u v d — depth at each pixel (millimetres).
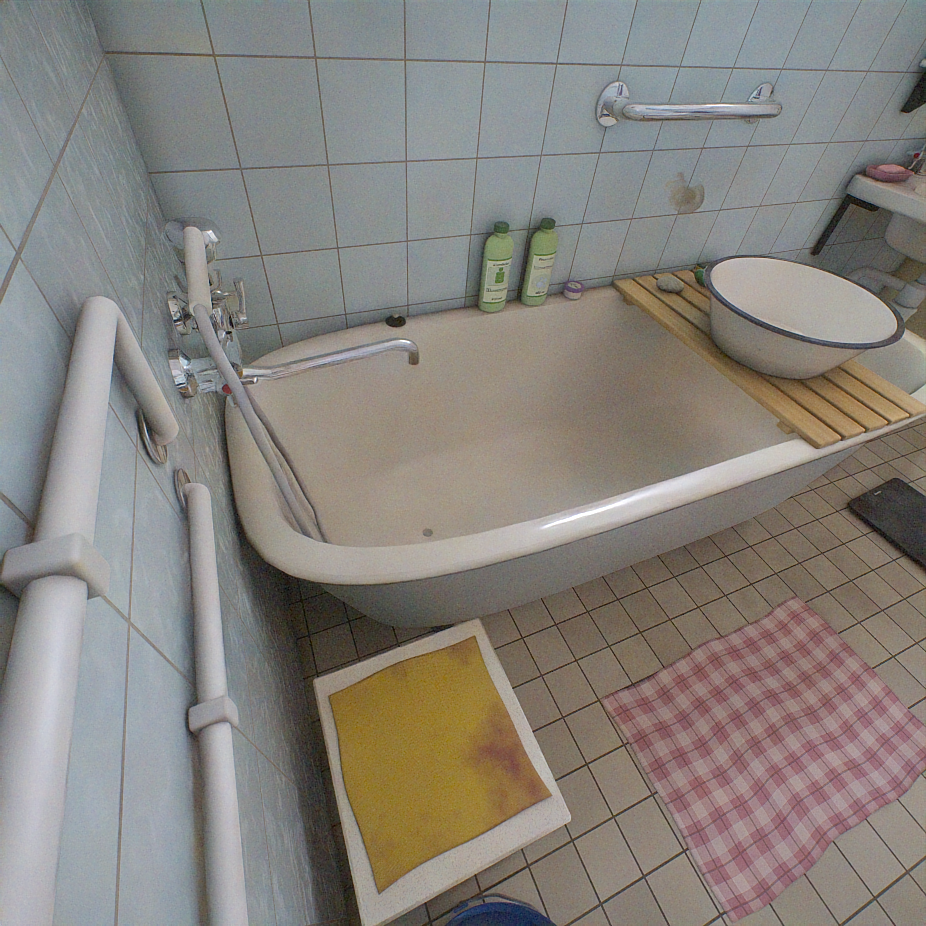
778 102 1054
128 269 483
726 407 1616
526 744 675
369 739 665
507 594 962
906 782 1047
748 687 1166
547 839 938
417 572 675
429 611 918
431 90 847
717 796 1006
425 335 1139
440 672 734
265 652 698
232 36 703
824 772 1050
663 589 1337
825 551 1467
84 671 217
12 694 150
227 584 562
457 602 907
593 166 1067
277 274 965
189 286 530
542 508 1294
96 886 186
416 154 910
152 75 699
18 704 148
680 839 952
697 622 1276
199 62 709
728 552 1439
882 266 1802
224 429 854
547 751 1042
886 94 1243
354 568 668
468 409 1353
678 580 1360
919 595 1381
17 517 197
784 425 954
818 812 998
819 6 1012
